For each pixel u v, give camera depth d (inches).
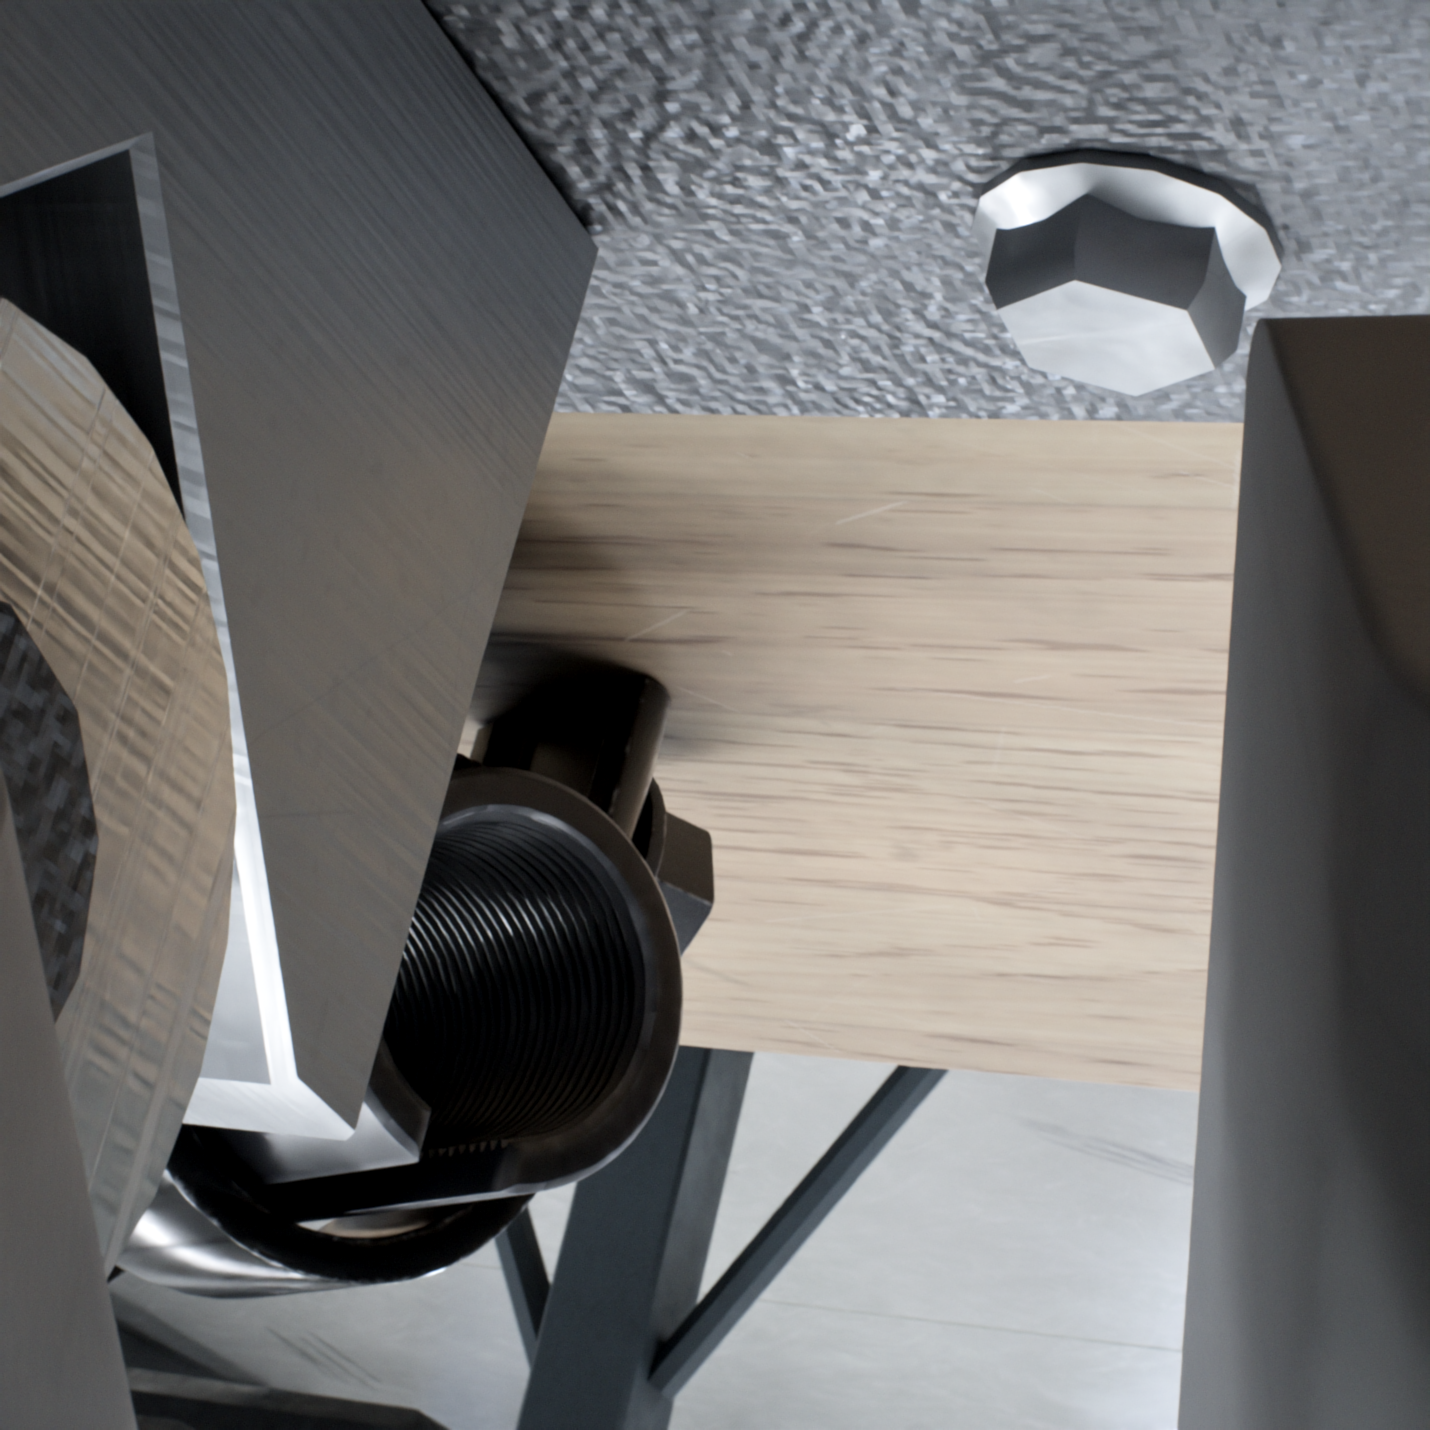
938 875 14.32
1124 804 13.25
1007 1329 169.80
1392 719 3.47
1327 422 3.97
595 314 9.33
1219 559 11.27
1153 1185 143.24
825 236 8.72
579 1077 11.93
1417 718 3.41
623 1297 101.41
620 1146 11.67
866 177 8.43
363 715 8.01
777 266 8.90
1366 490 3.80
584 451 11.54
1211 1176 5.08
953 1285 164.22
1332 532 3.75
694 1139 103.18
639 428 11.31
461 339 8.33
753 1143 149.97
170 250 7.23
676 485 11.62
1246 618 4.52
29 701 6.78
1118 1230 150.19
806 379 9.40
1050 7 7.65
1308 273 8.40
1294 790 4.10
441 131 8.20
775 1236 101.71
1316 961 3.95
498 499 8.53
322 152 7.74
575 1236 102.74
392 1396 216.79
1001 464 11.01
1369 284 8.39
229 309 7.44
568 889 12.00
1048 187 8.19
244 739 7.57
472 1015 12.62
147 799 7.22
